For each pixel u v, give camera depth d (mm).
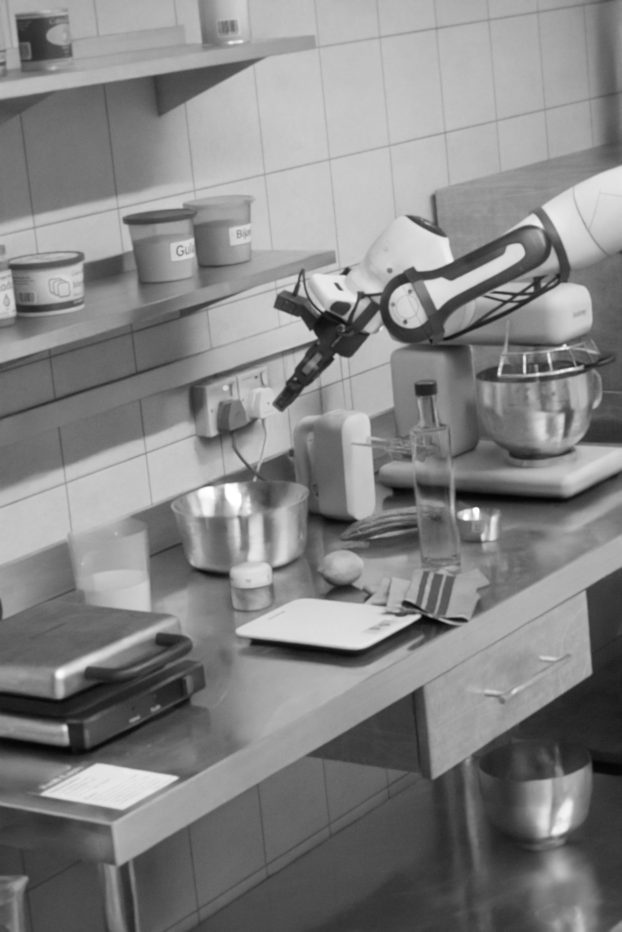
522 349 3780
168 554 3657
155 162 3655
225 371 3835
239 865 3936
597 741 4492
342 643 3044
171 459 3726
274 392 3955
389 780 4323
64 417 3472
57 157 3460
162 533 3677
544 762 4065
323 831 4146
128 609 2969
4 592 3373
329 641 3058
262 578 3290
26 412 3400
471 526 3542
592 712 4659
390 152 4222
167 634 2877
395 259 3238
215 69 3565
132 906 2609
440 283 3140
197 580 3488
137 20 3601
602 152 4718
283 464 3946
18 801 2628
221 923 3780
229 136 3814
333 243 4082
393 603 3199
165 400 3706
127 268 3591
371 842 4059
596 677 4872
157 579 3515
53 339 3069
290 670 3009
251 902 3852
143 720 2827
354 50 4108
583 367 3735
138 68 3189
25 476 3435
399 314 3151
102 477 3584
